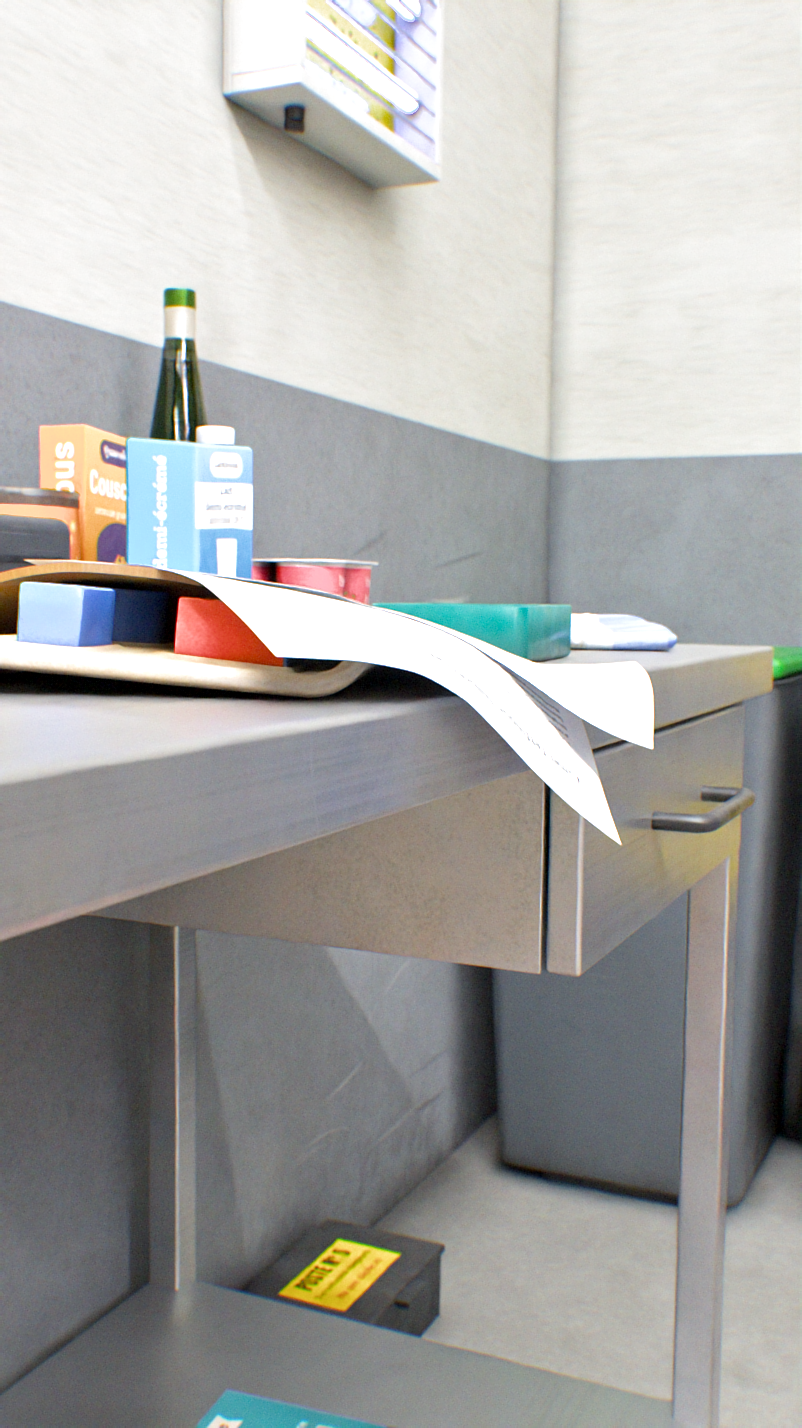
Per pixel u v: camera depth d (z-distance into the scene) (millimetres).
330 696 547
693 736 974
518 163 2436
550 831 754
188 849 382
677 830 873
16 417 1284
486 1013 2487
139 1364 1322
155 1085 1456
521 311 2485
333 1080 1944
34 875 324
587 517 2643
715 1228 1217
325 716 459
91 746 360
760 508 2508
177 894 856
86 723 422
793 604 2496
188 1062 1462
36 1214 1366
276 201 1694
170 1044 1445
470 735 569
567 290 2629
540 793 752
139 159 1439
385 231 1970
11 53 1258
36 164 1296
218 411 1595
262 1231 1780
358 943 806
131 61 1419
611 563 2630
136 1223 1523
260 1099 1759
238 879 837
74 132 1343
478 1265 1966
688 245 2530
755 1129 2187
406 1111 2182
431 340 2133
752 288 2488
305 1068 1866
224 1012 1670
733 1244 2040
